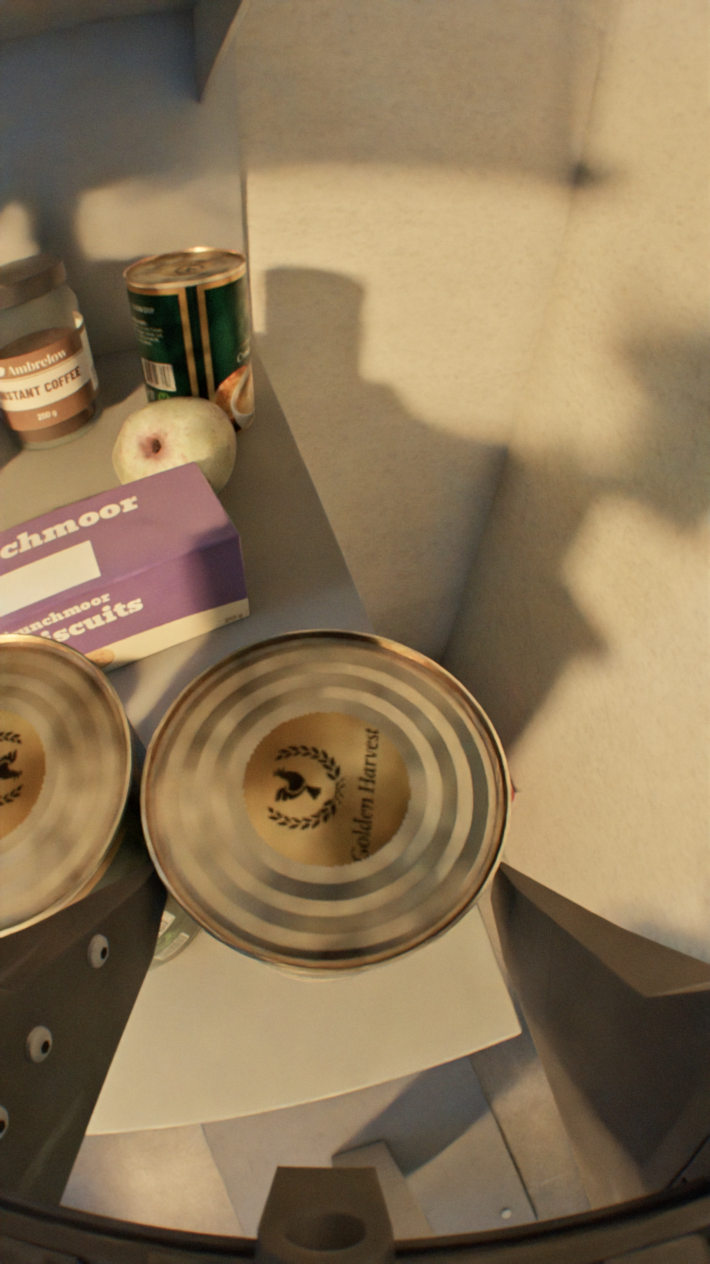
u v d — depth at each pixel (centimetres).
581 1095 6.9
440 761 12.4
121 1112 16.6
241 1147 76.4
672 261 36.0
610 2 23.7
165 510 25.8
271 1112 80.6
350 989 19.9
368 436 66.6
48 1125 6.2
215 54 19.8
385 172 39.8
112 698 13.0
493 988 19.9
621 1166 5.5
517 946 9.9
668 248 35.7
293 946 10.1
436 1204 69.8
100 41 23.4
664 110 27.6
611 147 35.3
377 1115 80.5
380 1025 19.1
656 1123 5.1
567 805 77.9
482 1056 87.5
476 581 93.9
